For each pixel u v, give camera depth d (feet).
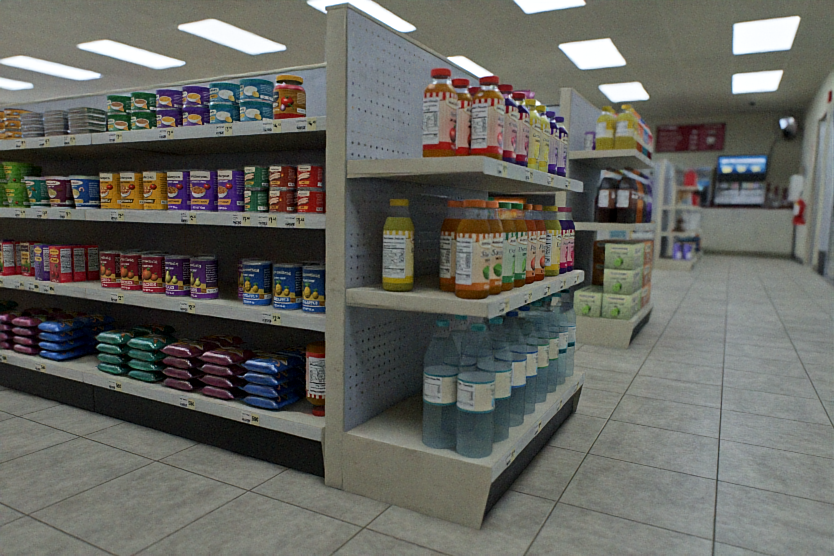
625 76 27.653
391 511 4.196
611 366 8.441
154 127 5.671
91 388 6.082
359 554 3.658
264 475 4.726
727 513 4.267
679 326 11.726
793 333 11.237
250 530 3.908
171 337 5.788
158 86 6.929
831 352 9.654
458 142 4.195
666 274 22.820
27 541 3.725
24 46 24.625
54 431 5.561
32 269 6.768
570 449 5.386
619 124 9.388
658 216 24.648
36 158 7.840
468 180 4.693
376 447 4.309
